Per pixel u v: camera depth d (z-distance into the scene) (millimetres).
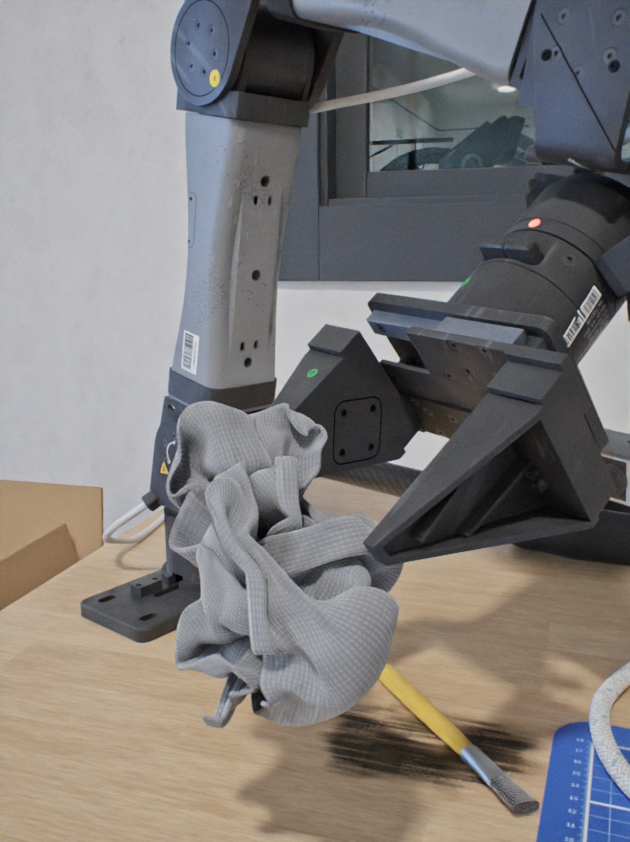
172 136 1004
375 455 397
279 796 407
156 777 422
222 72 493
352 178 979
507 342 312
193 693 500
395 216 931
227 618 295
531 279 349
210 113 512
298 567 289
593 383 915
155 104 1002
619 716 471
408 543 295
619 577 662
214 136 515
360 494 883
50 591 647
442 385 368
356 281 972
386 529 284
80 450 1137
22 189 1081
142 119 1011
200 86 509
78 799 406
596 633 570
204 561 311
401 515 285
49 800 405
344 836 379
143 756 439
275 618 279
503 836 378
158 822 389
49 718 475
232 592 295
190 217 545
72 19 1012
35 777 423
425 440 986
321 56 527
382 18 415
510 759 432
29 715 478
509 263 357
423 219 922
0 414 1165
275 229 552
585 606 611
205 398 563
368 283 968
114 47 1003
